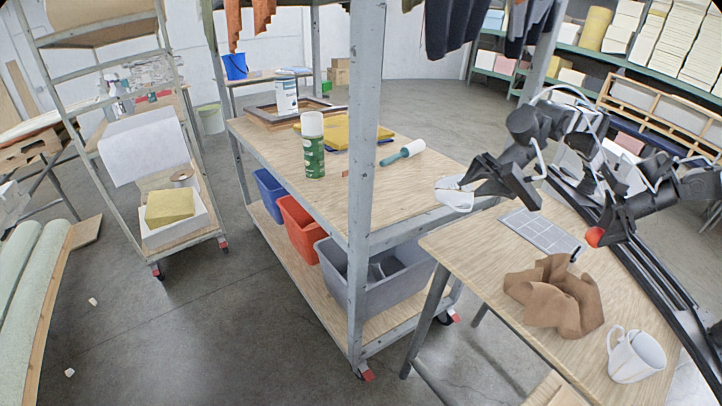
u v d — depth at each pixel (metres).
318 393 1.191
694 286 1.750
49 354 1.179
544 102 0.466
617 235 0.516
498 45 6.713
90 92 3.579
